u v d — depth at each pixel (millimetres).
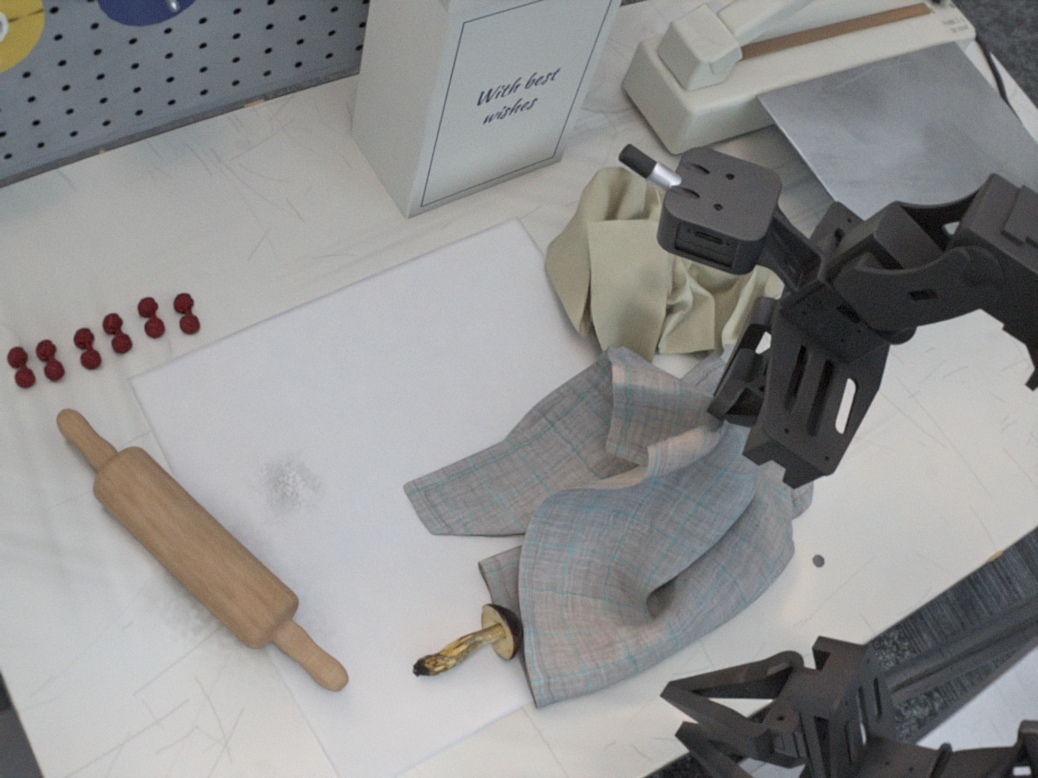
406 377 749
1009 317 445
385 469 716
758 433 513
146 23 618
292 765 618
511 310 789
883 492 780
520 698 664
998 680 736
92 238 751
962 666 1195
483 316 782
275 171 806
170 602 648
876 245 474
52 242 743
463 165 785
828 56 892
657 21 957
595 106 894
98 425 690
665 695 558
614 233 747
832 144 841
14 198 753
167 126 1899
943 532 775
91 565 648
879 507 774
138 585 649
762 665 526
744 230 484
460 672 664
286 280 766
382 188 817
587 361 782
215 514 679
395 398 740
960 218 484
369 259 786
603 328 761
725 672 540
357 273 779
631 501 693
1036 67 2477
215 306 746
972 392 838
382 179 813
